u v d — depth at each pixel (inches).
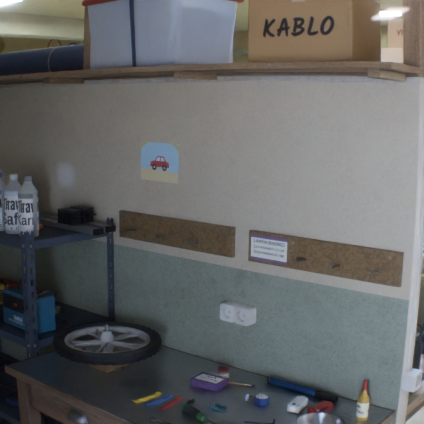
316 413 81.25
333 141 87.11
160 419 83.10
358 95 84.04
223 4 100.47
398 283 82.54
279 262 93.63
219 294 101.93
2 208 109.45
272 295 95.84
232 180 98.12
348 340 88.71
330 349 90.63
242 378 96.77
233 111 96.66
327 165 88.08
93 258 119.13
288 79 90.12
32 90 125.50
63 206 122.89
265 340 97.43
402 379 84.26
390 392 85.29
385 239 83.88
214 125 99.09
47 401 96.07
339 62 76.08
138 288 112.76
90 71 102.46
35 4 237.62
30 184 104.78
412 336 83.97
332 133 87.07
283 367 95.89
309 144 89.44
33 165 127.45
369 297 86.13
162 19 95.72
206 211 101.79
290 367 95.12
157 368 100.22
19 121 129.04
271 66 81.99
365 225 85.49
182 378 96.58
